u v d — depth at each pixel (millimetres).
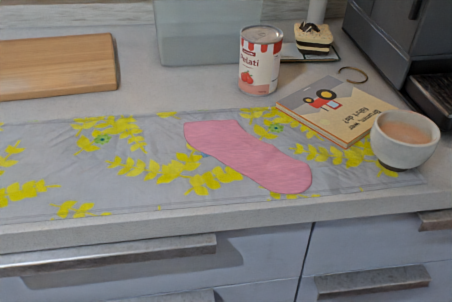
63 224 520
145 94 756
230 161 614
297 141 661
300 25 882
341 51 912
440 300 833
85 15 966
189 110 721
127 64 840
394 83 773
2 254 534
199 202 553
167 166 606
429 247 701
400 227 652
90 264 543
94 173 591
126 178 584
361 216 594
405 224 649
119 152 627
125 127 676
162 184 577
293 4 1025
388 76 792
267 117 710
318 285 692
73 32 946
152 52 883
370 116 694
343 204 571
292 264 673
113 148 634
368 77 827
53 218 525
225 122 677
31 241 523
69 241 534
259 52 704
